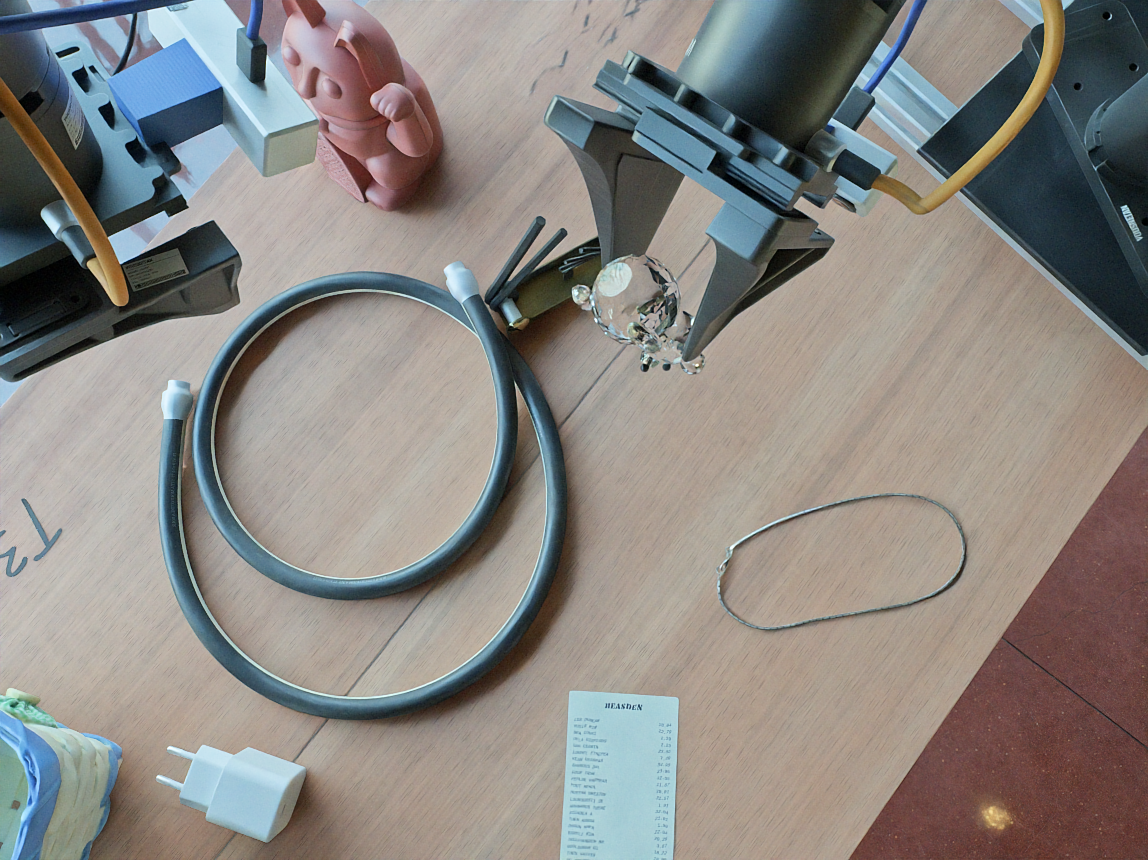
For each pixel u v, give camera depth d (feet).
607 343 1.837
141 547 1.775
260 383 1.830
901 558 1.756
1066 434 1.795
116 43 5.827
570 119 0.913
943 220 1.876
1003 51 1.941
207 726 1.715
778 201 0.845
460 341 1.841
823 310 1.845
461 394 1.822
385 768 1.698
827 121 0.942
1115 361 1.819
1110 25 1.782
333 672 1.730
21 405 1.828
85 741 1.545
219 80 1.067
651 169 1.087
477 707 1.716
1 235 0.984
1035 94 0.809
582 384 1.823
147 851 1.677
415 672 1.728
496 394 1.764
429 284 1.824
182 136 1.101
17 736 1.347
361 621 1.746
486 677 1.725
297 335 1.847
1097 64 1.768
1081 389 1.810
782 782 1.686
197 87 1.062
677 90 0.898
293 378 1.832
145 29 5.842
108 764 1.614
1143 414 1.800
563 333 1.842
